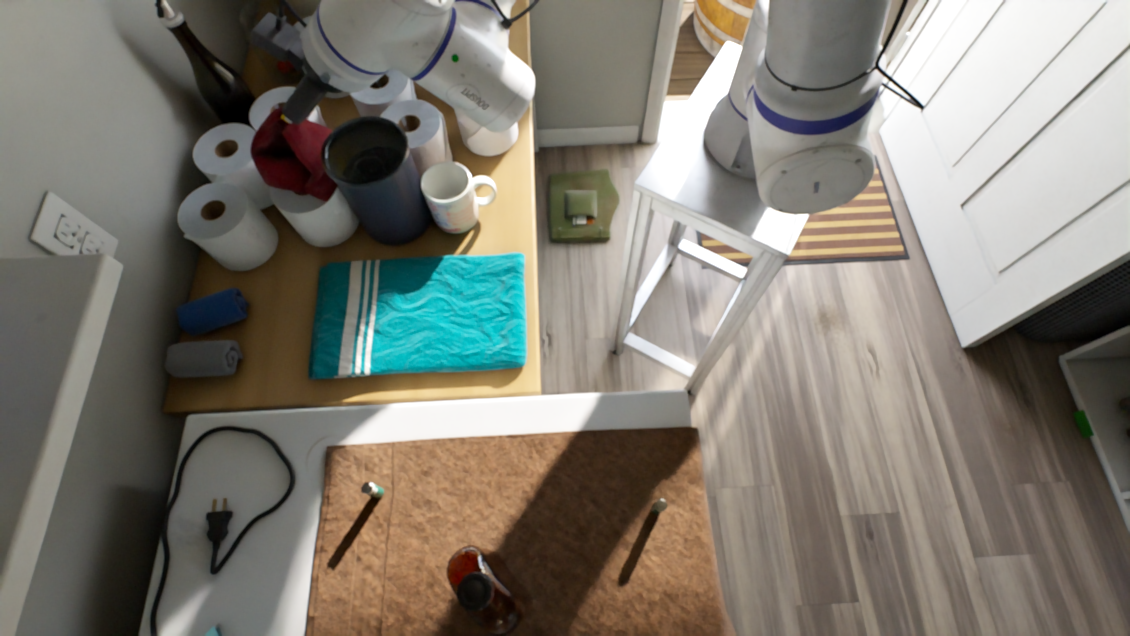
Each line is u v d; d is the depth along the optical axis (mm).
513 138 1062
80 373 378
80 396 377
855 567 1615
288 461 761
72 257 402
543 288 1962
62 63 727
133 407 817
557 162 2175
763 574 1607
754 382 1830
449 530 728
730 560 1621
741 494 1693
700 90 1150
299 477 757
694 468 759
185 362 845
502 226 1002
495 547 720
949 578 1604
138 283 839
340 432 781
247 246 923
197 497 747
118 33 824
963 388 1824
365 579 705
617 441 773
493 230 998
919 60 2028
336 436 779
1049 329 1807
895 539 1644
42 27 701
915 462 1731
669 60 1856
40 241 677
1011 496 1692
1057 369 1850
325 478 752
